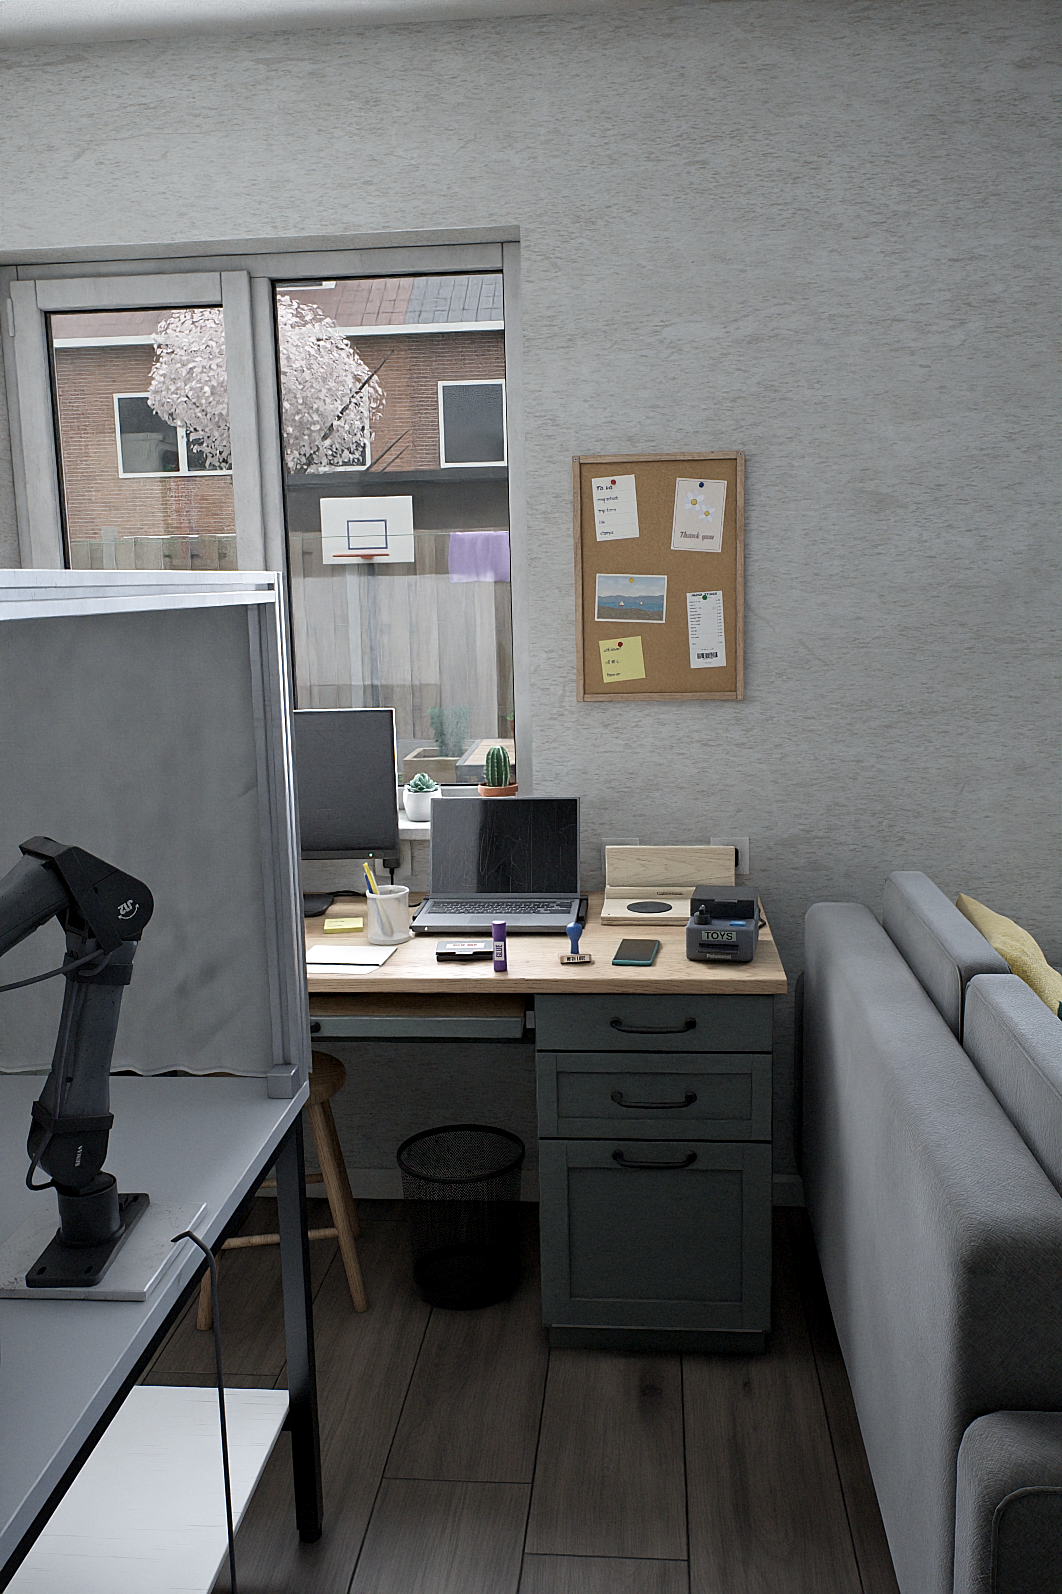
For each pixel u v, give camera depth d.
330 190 2.765
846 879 2.903
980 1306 1.324
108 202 2.809
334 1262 2.820
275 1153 1.786
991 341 2.700
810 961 2.547
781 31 2.641
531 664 2.888
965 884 2.882
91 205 2.813
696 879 2.781
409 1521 2.038
